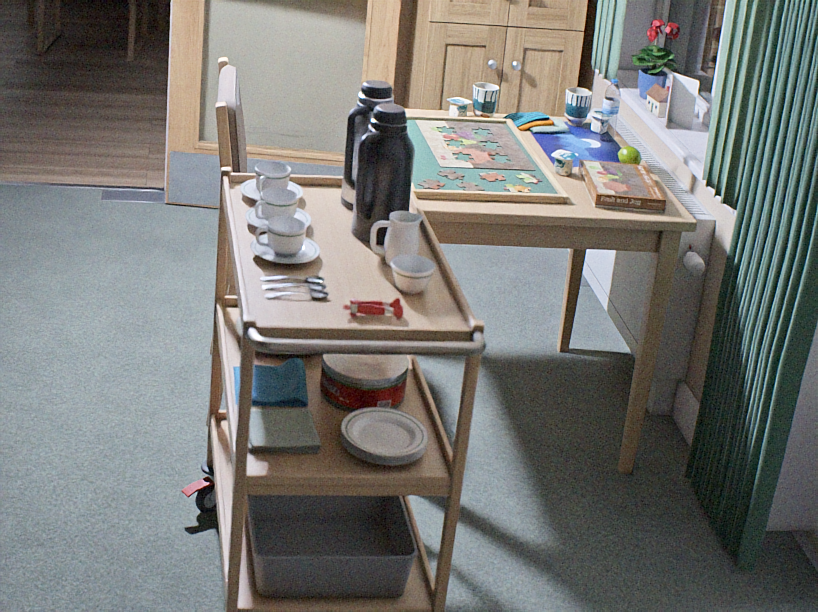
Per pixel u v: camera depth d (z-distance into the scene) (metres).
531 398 4.006
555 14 4.758
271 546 2.852
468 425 2.500
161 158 5.780
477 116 3.988
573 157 3.570
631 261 4.047
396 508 2.867
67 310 4.401
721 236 3.654
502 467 3.644
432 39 4.787
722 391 3.362
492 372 4.149
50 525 3.299
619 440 3.797
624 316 4.091
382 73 5.009
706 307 3.742
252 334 2.364
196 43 5.051
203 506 3.362
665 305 3.441
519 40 4.791
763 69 3.178
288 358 2.999
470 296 4.654
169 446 3.670
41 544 3.225
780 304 3.050
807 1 2.947
